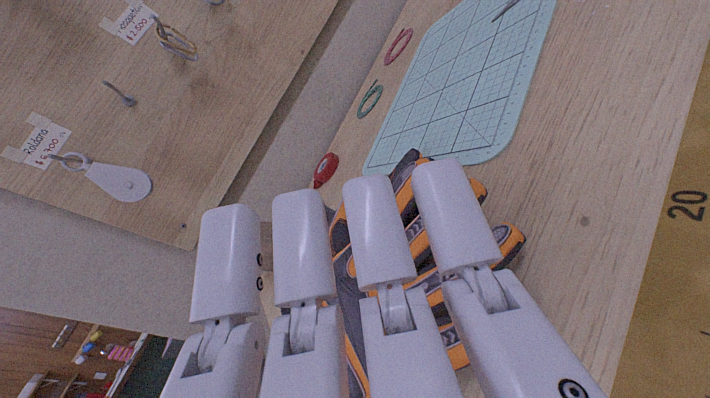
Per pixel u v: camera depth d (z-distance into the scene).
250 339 0.055
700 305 0.092
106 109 0.411
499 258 0.056
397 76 0.454
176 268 0.489
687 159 0.113
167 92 0.447
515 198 0.168
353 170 0.410
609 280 0.115
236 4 0.486
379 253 0.058
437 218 0.060
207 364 0.053
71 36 0.387
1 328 2.983
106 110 0.412
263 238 0.411
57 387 3.245
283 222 0.064
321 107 0.600
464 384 0.141
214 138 0.486
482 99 0.238
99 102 0.407
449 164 0.066
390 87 0.456
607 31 0.173
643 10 0.160
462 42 0.319
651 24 0.153
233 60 0.491
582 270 0.124
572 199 0.142
